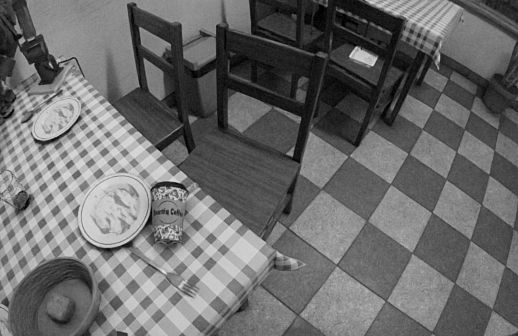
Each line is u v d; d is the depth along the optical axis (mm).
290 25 1718
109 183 612
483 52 2096
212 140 1116
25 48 702
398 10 1352
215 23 1733
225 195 975
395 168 1653
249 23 1993
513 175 1682
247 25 1990
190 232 577
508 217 1472
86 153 679
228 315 551
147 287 499
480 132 1917
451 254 1331
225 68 968
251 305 1163
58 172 636
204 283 517
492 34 1934
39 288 434
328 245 1352
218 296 504
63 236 537
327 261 1303
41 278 435
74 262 453
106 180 615
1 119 742
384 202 1510
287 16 1798
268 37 1679
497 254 1323
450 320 1119
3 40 440
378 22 1103
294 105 929
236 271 536
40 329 402
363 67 1485
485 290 1200
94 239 526
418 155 1727
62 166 648
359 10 1127
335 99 1984
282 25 1711
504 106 1985
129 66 1404
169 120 1169
